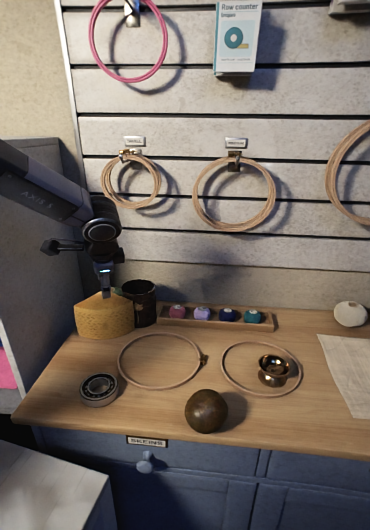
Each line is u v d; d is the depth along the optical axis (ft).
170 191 2.453
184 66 2.067
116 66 2.107
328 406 1.875
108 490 1.664
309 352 2.327
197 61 2.020
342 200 2.351
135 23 1.954
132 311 2.450
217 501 2.134
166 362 2.211
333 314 2.808
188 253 2.698
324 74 1.985
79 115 2.289
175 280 2.912
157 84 2.105
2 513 1.495
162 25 1.807
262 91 2.063
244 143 2.217
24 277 2.062
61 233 2.535
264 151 2.241
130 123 2.241
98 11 1.812
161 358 2.248
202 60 2.014
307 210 2.414
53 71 2.184
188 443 1.824
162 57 1.880
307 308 2.913
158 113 2.220
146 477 2.051
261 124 2.158
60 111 2.304
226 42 1.752
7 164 1.044
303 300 2.876
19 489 1.584
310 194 2.353
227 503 2.095
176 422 1.759
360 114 2.071
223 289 2.906
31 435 2.648
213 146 2.260
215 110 2.146
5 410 2.424
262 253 2.627
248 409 1.847
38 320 2.266
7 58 2.177
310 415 1.814
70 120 2.327
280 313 2.815
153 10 1.779
